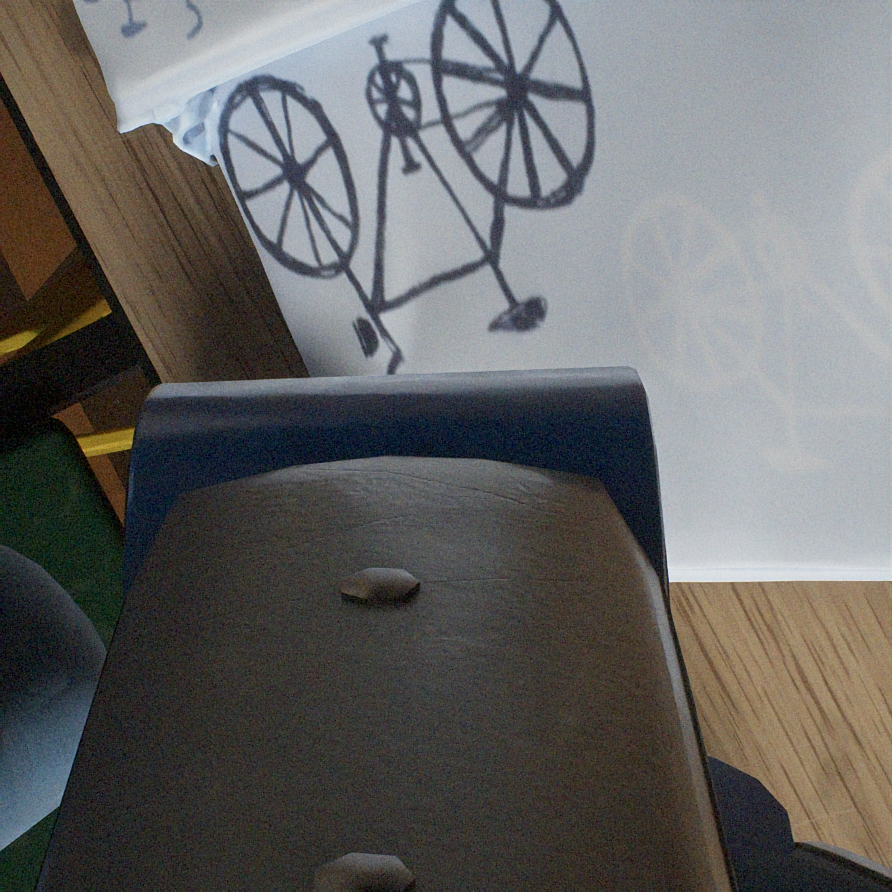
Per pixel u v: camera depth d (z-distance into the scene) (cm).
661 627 6.3
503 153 30.4
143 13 34.2
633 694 5.4
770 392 27.0
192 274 41.0
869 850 31.6
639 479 7.1
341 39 32.3
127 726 5.3
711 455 28.4
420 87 31.4
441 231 32.3
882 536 26.3
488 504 6.4
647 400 7.4
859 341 25.3
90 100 41.4
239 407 7.4
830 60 23.8
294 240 35.6
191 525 6.5
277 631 5.7
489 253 31.5
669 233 27.6
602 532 6.4
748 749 33.0
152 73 34.6
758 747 32.7
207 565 6.2
